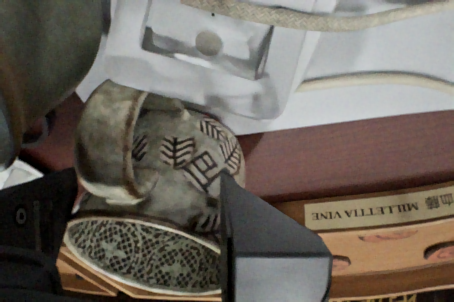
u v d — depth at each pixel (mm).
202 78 101
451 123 158
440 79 136
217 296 353
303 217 220
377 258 278
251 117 104
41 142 204
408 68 136
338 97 154
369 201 208
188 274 183
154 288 179
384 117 164
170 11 104
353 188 213
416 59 131
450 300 336
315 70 144
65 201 123
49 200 111
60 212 119
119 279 173
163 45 114
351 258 284
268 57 101
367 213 203
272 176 215
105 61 98
